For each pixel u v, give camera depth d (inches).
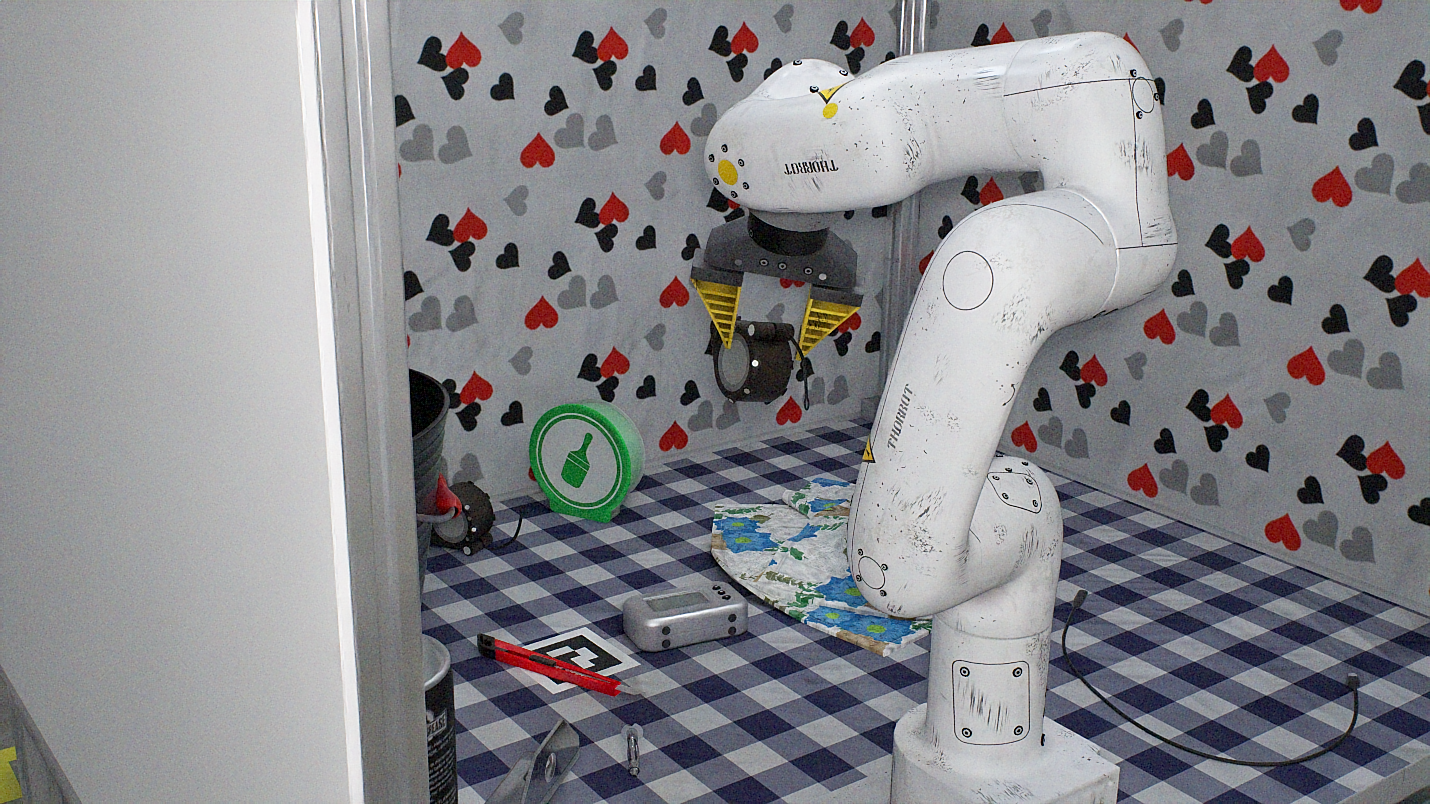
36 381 39.55
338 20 21.42
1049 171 35.20
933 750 41.06
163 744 35.01
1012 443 73.73
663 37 66.07
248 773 29.64
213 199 25.37
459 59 60.72
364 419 23.27
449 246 62.61
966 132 36.19
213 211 25.48
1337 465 59.62
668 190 68.32
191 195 26.29
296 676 26.17
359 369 23.00
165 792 35.65
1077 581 60.09
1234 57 60.22
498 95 62.14
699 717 49.57
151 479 31.83
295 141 21.91
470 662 52.98
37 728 49.99
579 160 65.19
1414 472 57.08
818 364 76.50
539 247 65.15
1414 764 47.76
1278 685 52.24
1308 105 58.00
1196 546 63.61
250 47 22.71
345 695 24.37
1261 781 46.45
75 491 38.04
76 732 43.35
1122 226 33.92
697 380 72.17
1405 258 55.91
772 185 38.92
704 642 54.64
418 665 25.03
